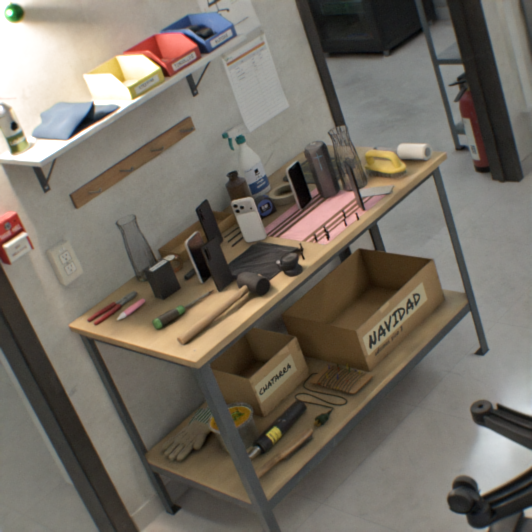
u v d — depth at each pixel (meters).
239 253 3.320
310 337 3.650
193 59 3.238
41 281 3.204
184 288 3.232
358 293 3.958
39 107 3.124
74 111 3.009
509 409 2.224
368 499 3.375
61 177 3.208
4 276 3.097
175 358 2.909
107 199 3.336
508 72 4.760
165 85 3.161
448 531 3.142
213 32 3.311
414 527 3.201
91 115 3.020
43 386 3.237
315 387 3.555
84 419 3.377
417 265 3.765
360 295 3.968
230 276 3.162
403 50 7.009
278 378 3.521
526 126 4.912
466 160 5.279
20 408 4.551
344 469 3.540
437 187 3.529
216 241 3.107
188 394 3.671
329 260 3.211
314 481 3.535
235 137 3.675
